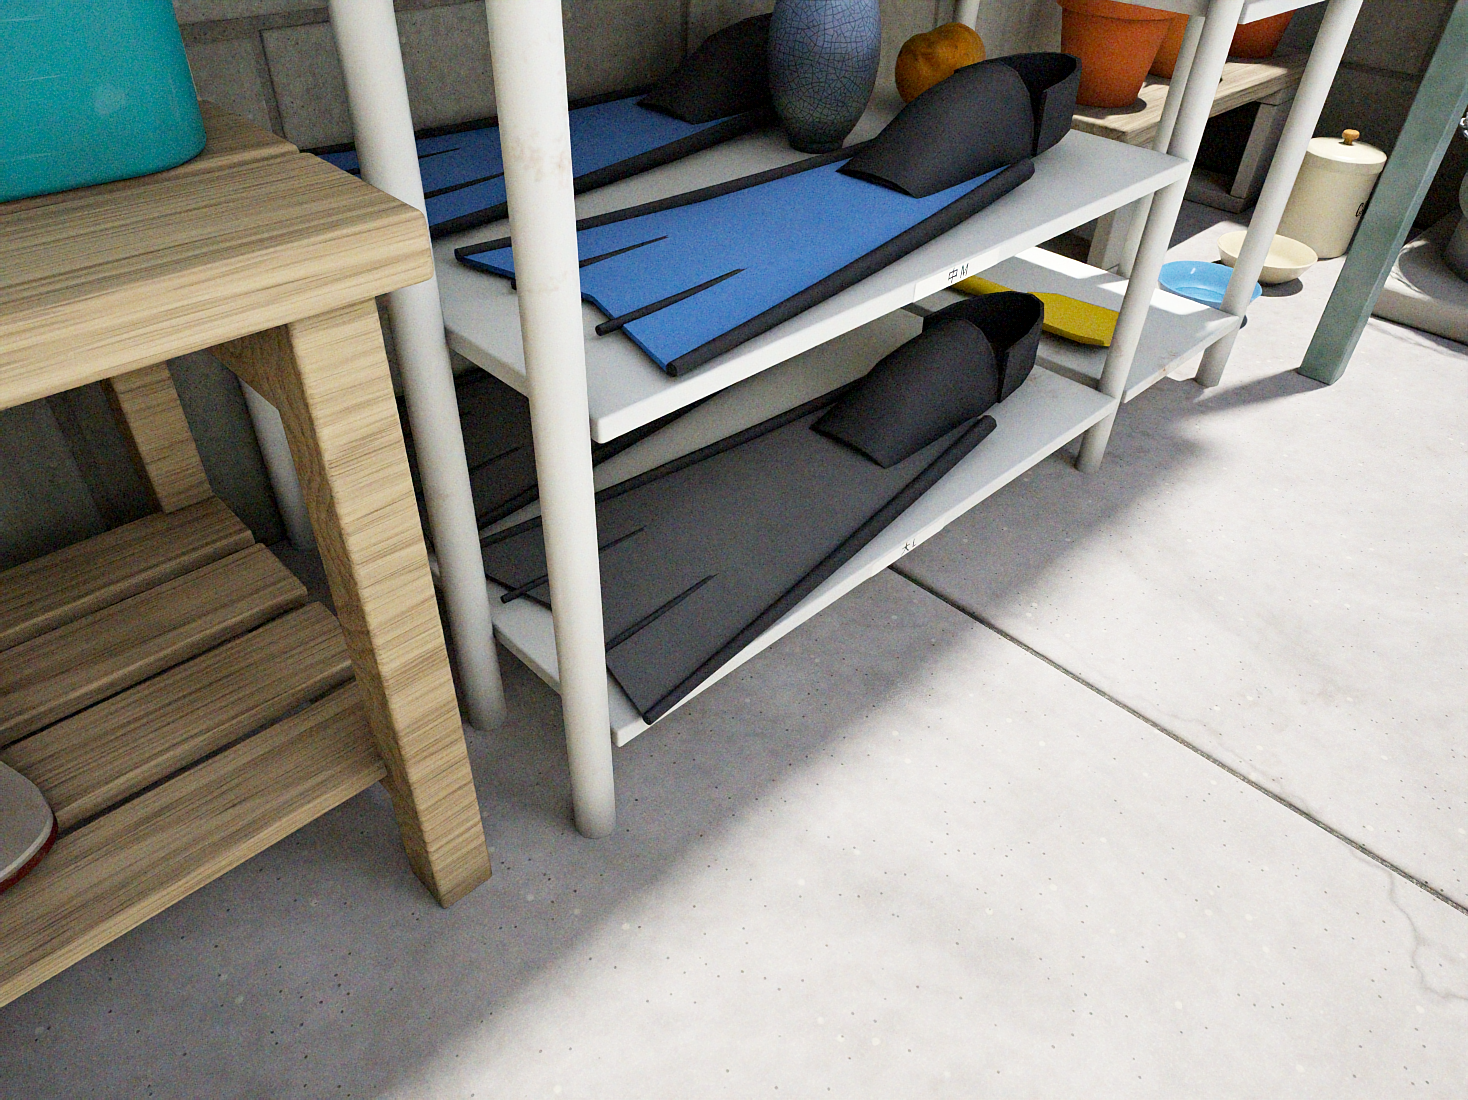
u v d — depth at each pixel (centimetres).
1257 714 76.2
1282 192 102.1
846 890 63.3
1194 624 83.9
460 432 58.4
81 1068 53.5
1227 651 81.5
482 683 69.5
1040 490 98.6
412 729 51.7
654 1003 57.3
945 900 63.0
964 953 60.2
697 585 70.6
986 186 69.4
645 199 70.4
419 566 46.9
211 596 66.0
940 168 69.6
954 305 93.6
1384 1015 58.0
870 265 60.2
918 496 79.9
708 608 69.1
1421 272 133.1
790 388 94.6
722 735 72.9
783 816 67.6
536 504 79.0
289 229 35.8
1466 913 64.0
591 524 50.5
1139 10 117.7
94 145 37.7
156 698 58.9
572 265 42.0
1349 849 66.9
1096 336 103.6
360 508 43.1
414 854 60.4
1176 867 65.4
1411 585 88.9
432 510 60.4
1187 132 80.6
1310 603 86.5
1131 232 114.8
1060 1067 55.2
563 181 39.7
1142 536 93.3
